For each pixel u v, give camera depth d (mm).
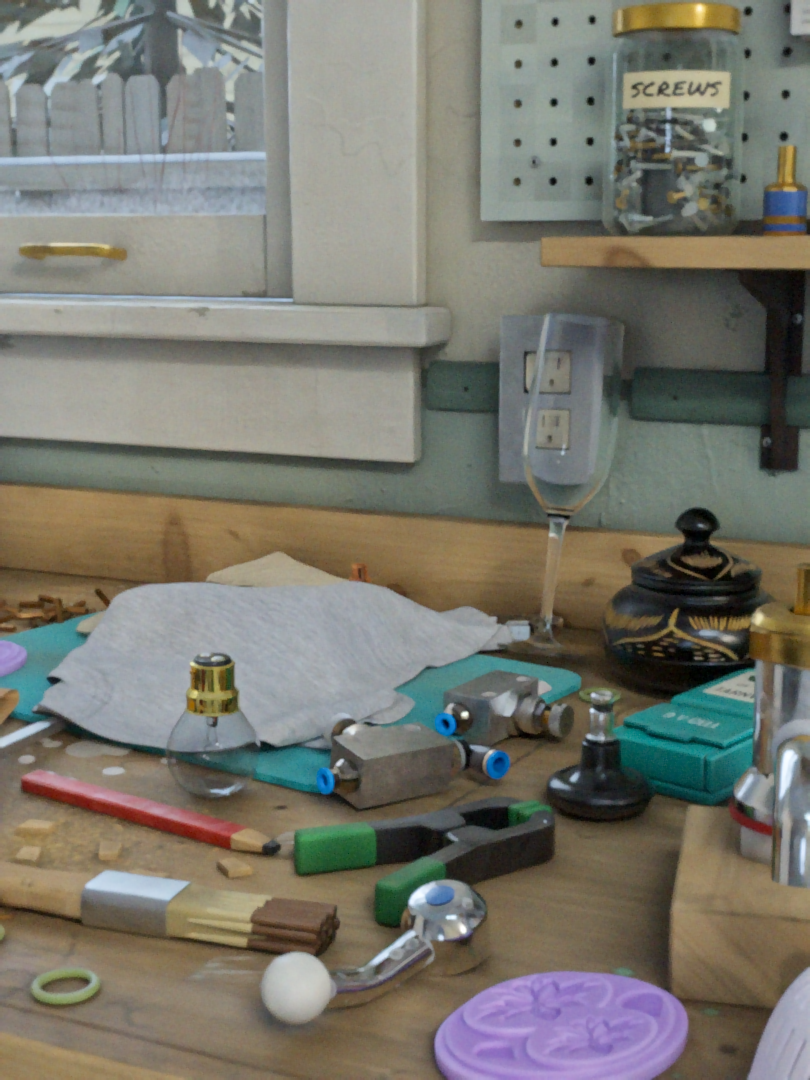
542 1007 568
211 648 979
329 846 703
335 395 1182
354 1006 586
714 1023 573
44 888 657
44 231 1328
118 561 1285
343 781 771
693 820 669
